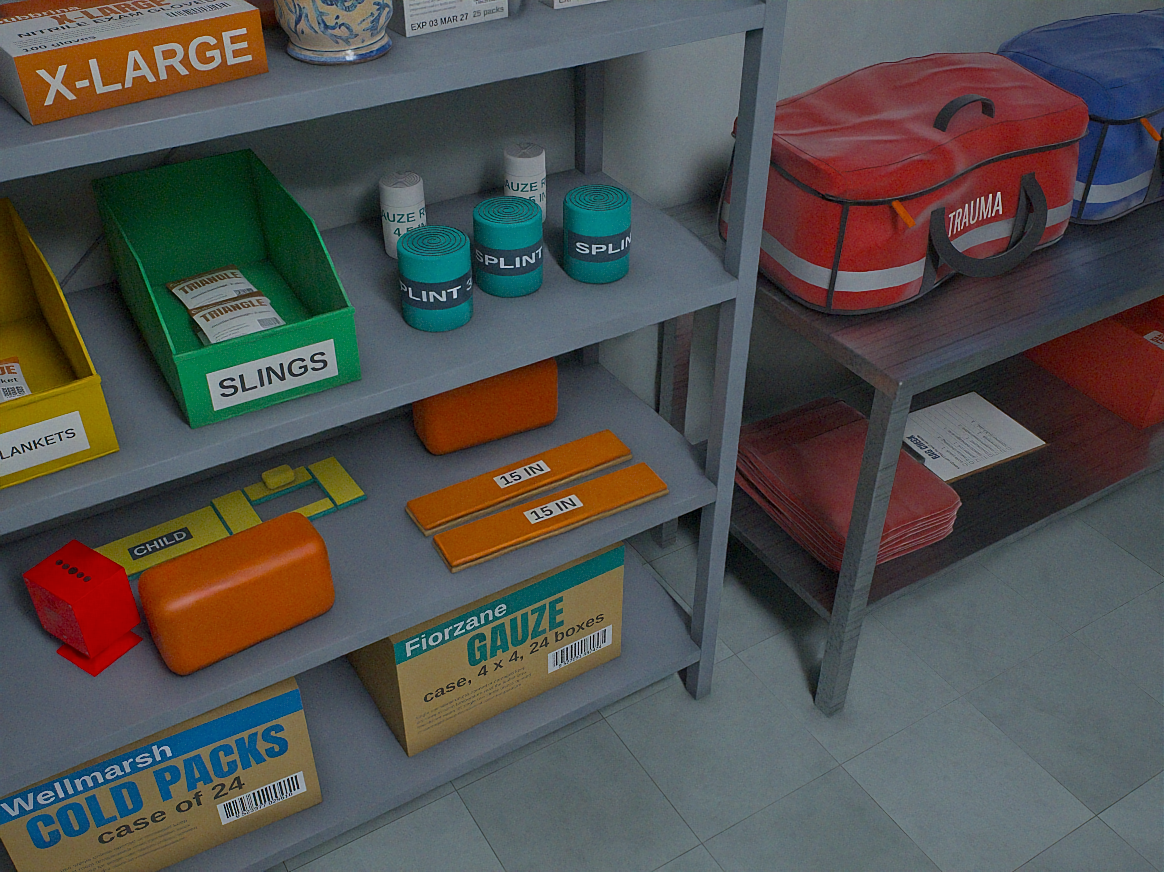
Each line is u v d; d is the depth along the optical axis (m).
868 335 1.718
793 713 2.122
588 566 1.867
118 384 1.394
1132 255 1.926
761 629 2.293
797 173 1.702
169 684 1.504
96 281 1.590
